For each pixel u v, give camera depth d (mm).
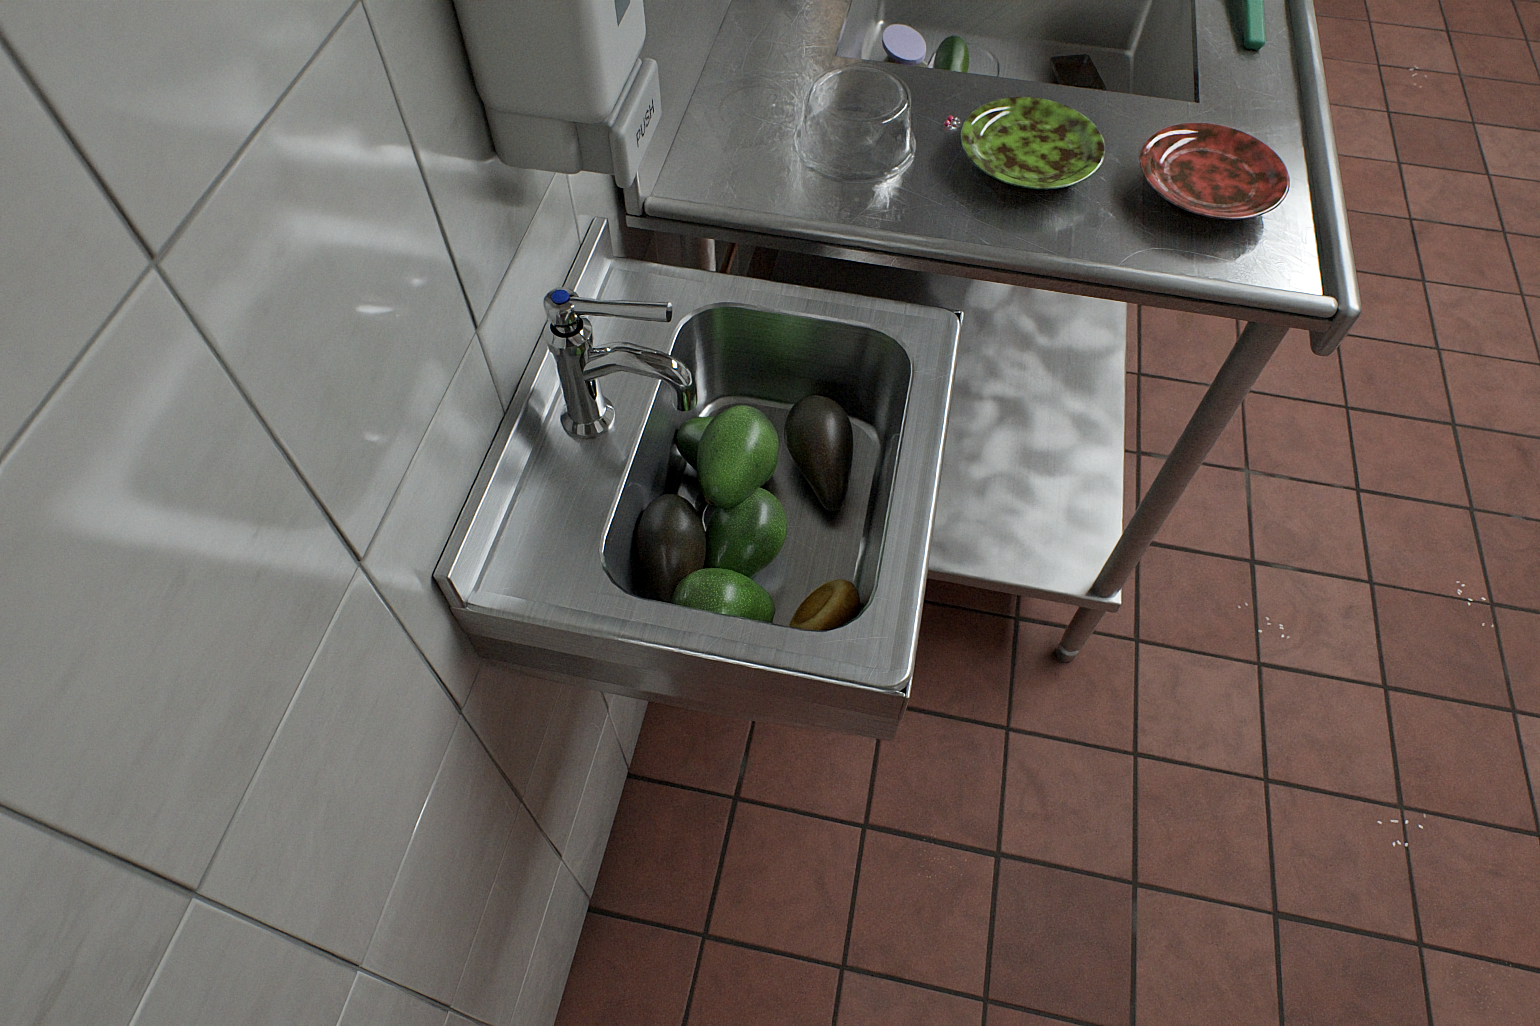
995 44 1607
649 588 913
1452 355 2075
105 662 424
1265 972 1428
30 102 342
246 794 547
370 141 551
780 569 925
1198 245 993
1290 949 1446
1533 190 2361
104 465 404
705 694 812
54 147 355
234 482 487
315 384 540
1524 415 1989
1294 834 1535
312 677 591
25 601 377
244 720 531
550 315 743
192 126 418
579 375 795
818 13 1211
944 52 1402
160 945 495
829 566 927
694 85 1119
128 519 422
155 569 444
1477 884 1496
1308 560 1802
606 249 948
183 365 438
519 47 613
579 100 636
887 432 984
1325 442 1948
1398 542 1825
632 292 949
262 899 580
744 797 1561
